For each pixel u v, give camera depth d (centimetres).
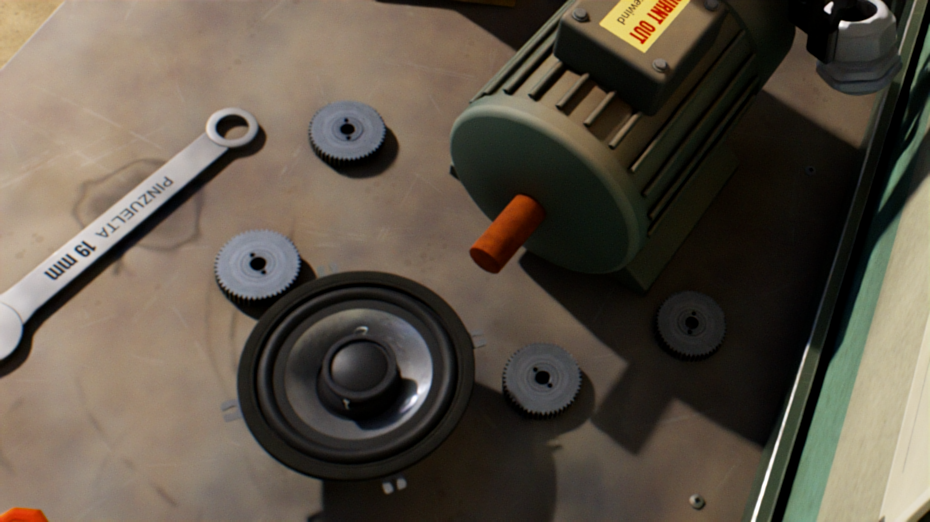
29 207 84.5
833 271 94.6
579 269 89.7
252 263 86.3
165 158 89.3
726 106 92.2
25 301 80.6
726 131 93.6
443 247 91.8
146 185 87.2
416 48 100.6
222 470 79.0
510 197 85.9
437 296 83.4
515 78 84.1
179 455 78.7
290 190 90.7
